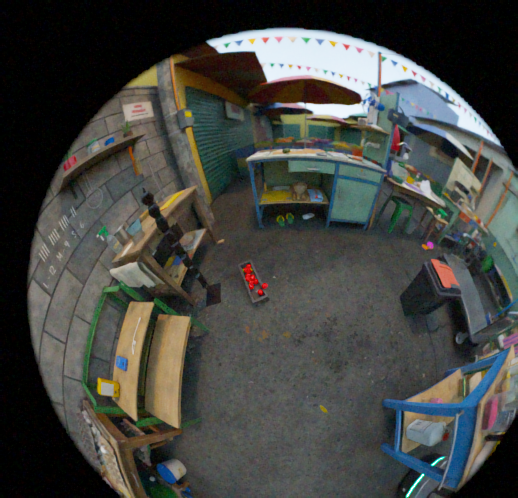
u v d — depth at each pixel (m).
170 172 0.901
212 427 0.626
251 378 0.824
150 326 0.919
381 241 1.457
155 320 1.008
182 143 0.700
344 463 0.467
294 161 0.933
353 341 0.922
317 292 1.130
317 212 1.745
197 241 1.203
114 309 0.554
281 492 0.349
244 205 1.937
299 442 0.594
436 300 0.710
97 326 0.378
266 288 1.163
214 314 1.058
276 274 1.230
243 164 2.661
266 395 0.768
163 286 0.929
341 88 0.719
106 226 0.405
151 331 0.916
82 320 0.254
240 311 1.068
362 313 1.024
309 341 0.942
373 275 1.202
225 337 0.966
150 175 0.666
